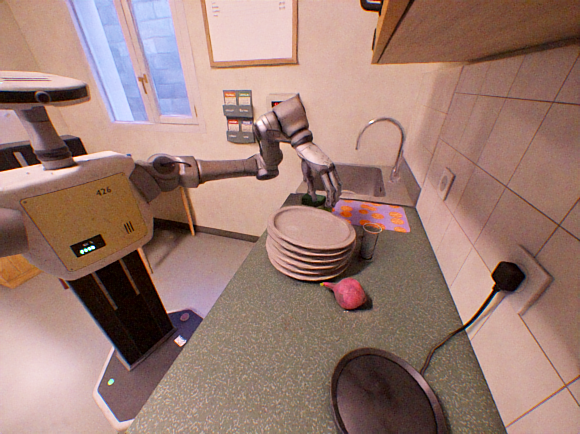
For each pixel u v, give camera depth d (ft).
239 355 1.520
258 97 5.123
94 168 1.844
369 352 1.460
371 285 2.031
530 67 1.398
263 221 6.935
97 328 4.897
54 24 5.757
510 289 1.201
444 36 1.066
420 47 1.384
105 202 1.964
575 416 0.865
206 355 1.524
